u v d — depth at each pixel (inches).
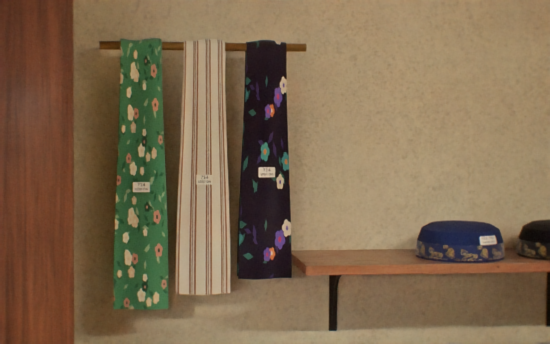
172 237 107.26
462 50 109.72
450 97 109.86
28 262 89.63
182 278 103.70
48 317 90.10
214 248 103.46
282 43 103.75
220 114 102.99
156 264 102.75
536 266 102.54
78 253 106.23
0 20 88.20
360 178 109.22
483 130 110.49
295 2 107.36
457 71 109.79
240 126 107.43
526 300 112.13
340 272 100.26
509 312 111.98
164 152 102.44
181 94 106.53
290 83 107.78
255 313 108.73
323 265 100.08
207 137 102.63
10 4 88.22
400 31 108.83
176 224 107.23
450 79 109.75
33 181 89.29
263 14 107.05
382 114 109.11
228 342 108.57
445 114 109.90
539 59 110.76
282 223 104.61
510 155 110.99
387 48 108.77
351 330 110.05
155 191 102.29
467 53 109.80
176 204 107.11
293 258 106.06
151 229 102.47
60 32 88.84
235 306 108.44
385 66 108.85
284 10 107.28
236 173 107.66
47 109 89.08
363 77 108.65
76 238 106.12
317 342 109.69
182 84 106.48
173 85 106.38
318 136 108.44
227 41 106.77
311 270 99.91
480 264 101.85
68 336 90.39
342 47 108.20
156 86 102.01
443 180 110.29
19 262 89.54
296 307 109.21
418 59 109.22
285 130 104.13
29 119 88.95
